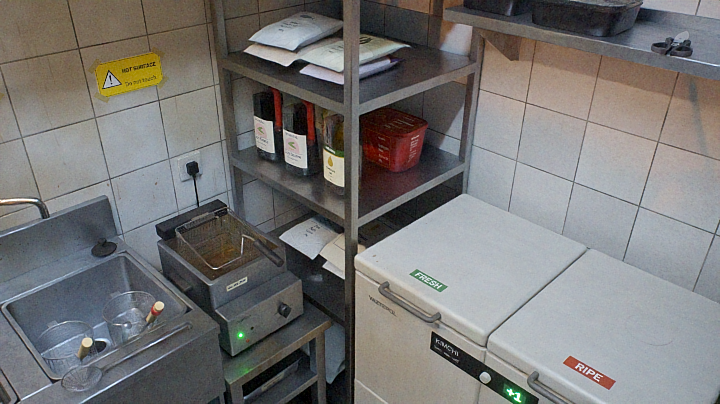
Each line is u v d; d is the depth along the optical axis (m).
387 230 2.087
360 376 1.920
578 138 1.725
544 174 1.853
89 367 1.373
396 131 1.869
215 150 2.030
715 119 1.446
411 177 1.915
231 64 1.827
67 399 1.293
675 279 1.669
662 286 1.580
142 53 1.716
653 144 1.576
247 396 1.812
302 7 2.068
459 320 1.470
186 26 1.782
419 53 1.906
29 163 1.604
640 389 1.274
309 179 1.900
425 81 1.681
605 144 1.672
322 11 2.139
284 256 1.785
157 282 1.648
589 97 1.656
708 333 1.425
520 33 1.440
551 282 1.598
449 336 1.524
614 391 1.269
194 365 1.519
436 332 1.556
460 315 1.477
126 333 1.428
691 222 1.578
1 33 1.442
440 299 1.529
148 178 1.884
